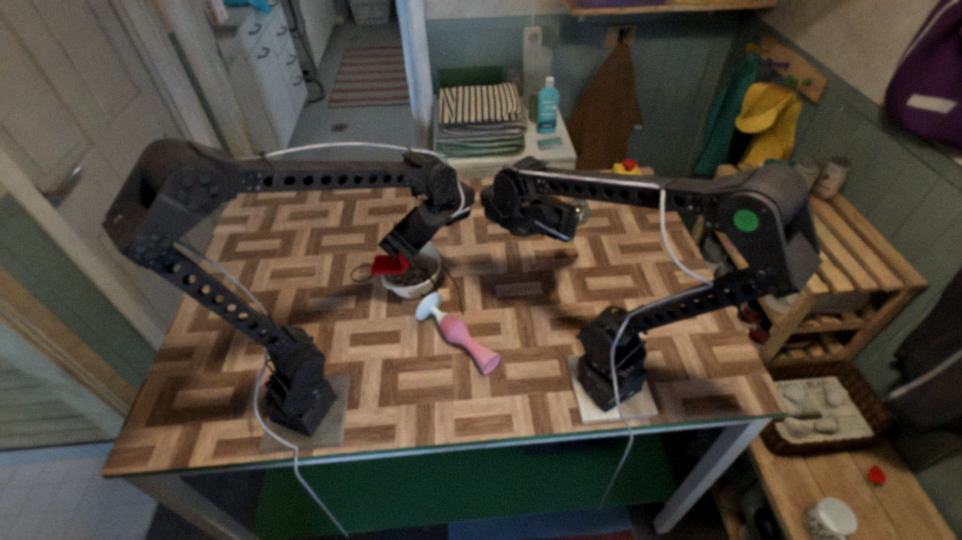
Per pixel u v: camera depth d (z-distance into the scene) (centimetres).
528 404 95.0
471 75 187.0
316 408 88.1
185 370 101.6
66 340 119.0
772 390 96.5
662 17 186.5
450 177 82.9
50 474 174.6
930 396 100.2
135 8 158.7
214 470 91.6
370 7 477.4
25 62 124.6
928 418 101.9
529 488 146.8
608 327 81.2
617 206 138.1
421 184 81.2
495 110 156.0
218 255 126.1
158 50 168.8
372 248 127.2
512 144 162.5
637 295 114.5
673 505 141.1
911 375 115.3
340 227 133.3
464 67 184.9
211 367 102.0
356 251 126.4
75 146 138.9
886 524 118.0
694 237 173.6
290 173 62.3
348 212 137.8
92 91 146.2
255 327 75.2
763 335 141.9
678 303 68.8
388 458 153.9
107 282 133.9
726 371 99.7
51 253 117.9
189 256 190.3
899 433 124.3
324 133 340.0
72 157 137.5
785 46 162.8
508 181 78.6
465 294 115.4
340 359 103.0
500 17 181.4
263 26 284.2
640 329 78.0
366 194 143.7
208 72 186.4
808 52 154.4
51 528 162.0
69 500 168.2
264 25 285.9
